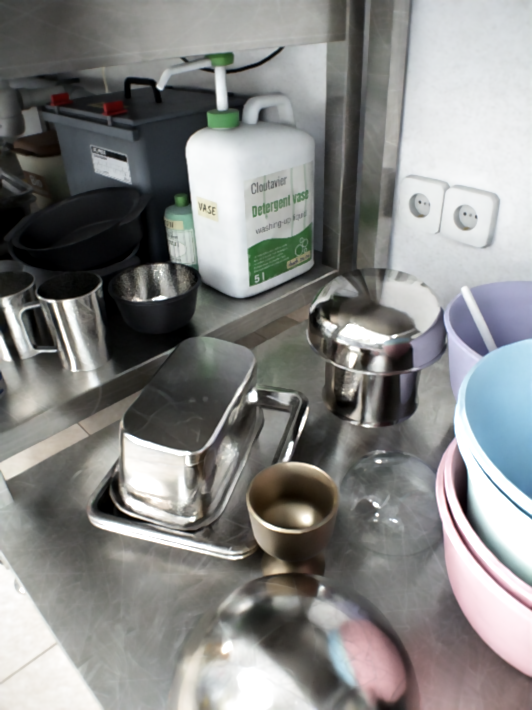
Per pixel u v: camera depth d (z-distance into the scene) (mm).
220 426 531
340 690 340
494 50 683
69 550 540
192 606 487
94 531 560
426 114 791
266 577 435
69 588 504
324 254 956
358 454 643
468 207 799
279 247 863
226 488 585
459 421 351
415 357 606
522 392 423
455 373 606
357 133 839
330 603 391
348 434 673
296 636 362
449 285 887
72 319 665
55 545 546
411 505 577
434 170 820
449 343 610
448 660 438
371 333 595
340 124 815
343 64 766
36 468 638
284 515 510
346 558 525
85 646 457
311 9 685
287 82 955
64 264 876
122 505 553
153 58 567
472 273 846
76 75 1480
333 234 920
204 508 547
